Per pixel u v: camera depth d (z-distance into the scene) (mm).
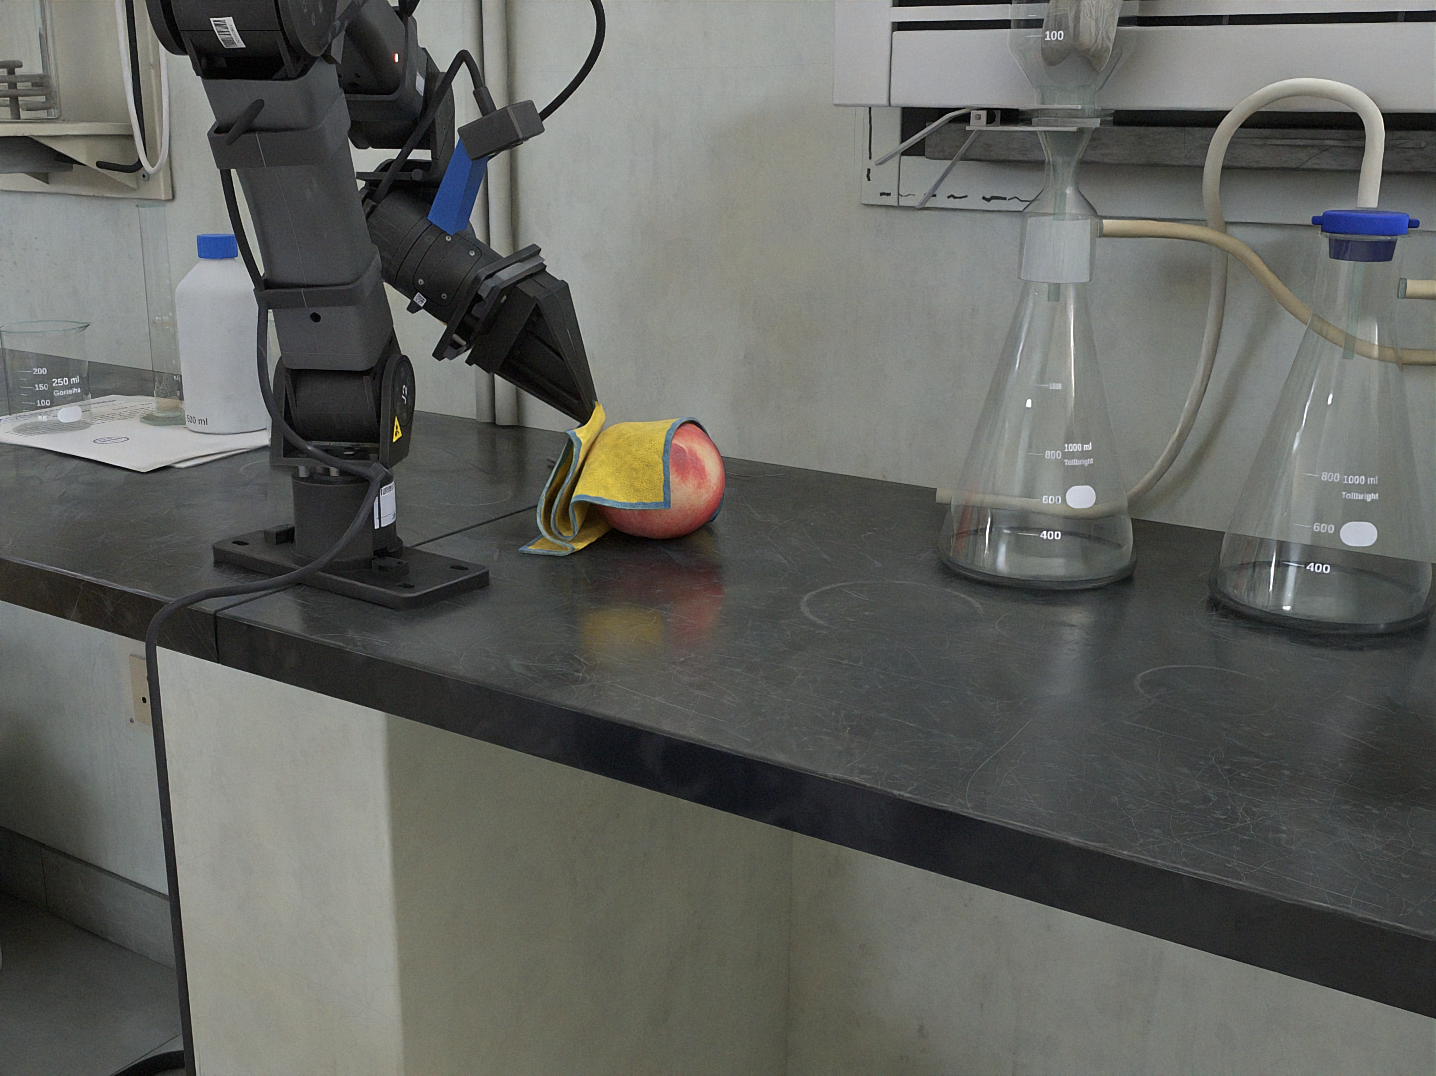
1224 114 1182
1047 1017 1298
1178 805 681
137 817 1959
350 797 943
